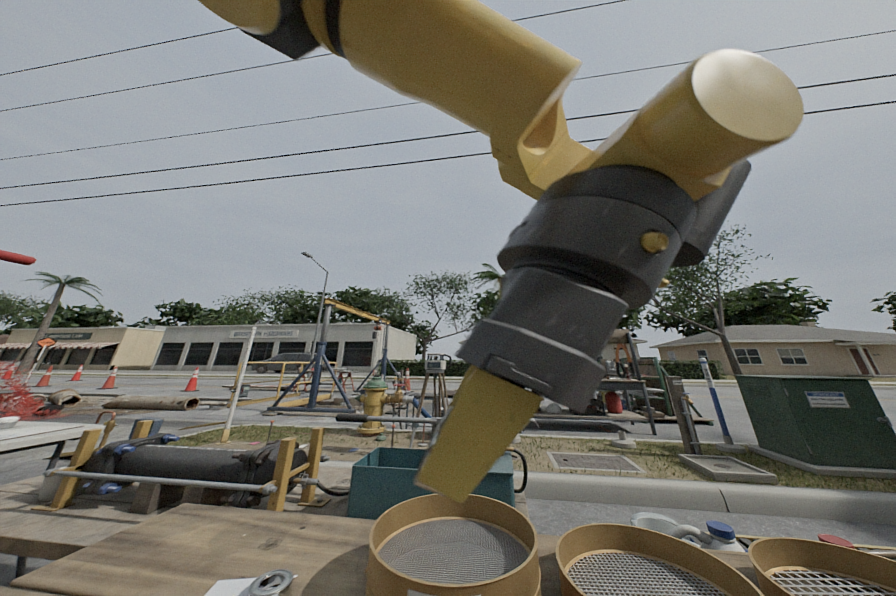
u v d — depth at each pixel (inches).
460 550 14.56
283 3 5.69
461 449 4.62
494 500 17.25
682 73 5.29
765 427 101.34
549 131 8.48
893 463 83.36
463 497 4.41
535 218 6.19
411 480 31.93
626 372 166.07
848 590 14.19
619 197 5.44
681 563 15.27
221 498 31.95
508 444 4.61
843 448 86.18
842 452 85.88
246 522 19.97
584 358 3.95
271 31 6.50
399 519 16.47
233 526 19.48
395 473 32.42
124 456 36.41
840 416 89.06
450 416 4.79
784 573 14.85
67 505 34.44
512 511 16.27
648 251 5.30
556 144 8.75
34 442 48.46
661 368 192.51
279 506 30.63
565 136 8.92
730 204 7.14
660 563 15.70
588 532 16.78
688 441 99.07
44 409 193.70
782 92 5.40
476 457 4.58
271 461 33.44
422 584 10.81
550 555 16.68
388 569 11.56
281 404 221.22
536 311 4.84
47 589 14.22
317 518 20.51
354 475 32.96
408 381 351.30
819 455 86.39
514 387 4.88
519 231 6.37
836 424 88.49
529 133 8.22
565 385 3.84
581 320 4.76
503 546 14.91
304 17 6.33
